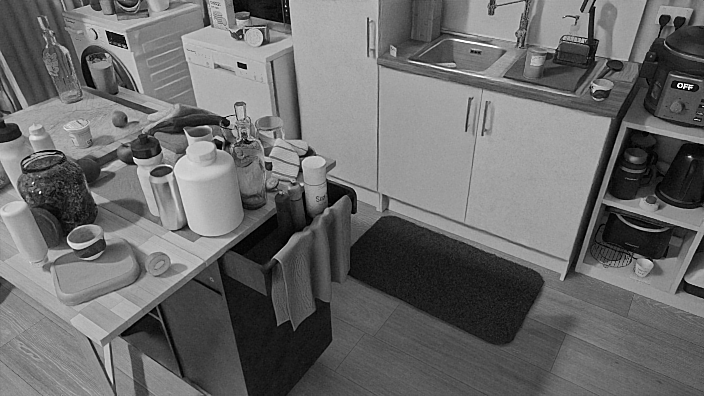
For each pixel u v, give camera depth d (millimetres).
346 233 1545
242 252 1405
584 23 2276
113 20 3026
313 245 1425
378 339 2185
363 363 2090
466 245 2635
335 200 1578
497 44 2449
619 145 2080
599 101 1943
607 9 2201
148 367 2096
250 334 1566
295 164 1523
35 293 1179
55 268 1207
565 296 2366
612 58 2279
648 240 2411
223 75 2767
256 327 1581
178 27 3186
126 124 1776
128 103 1912
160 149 1313
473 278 2450
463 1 2523
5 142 1366
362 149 2712
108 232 1353
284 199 1350
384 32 2342
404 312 2303
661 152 2390
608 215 2686
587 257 2475
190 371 1884
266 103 2688
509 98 2115
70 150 1639
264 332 1629
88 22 3064
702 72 1841
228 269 1342
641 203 2171
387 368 2069
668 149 2372
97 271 1197
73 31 3133
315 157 1475
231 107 2865
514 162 2249
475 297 2352
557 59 2271
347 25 2377
